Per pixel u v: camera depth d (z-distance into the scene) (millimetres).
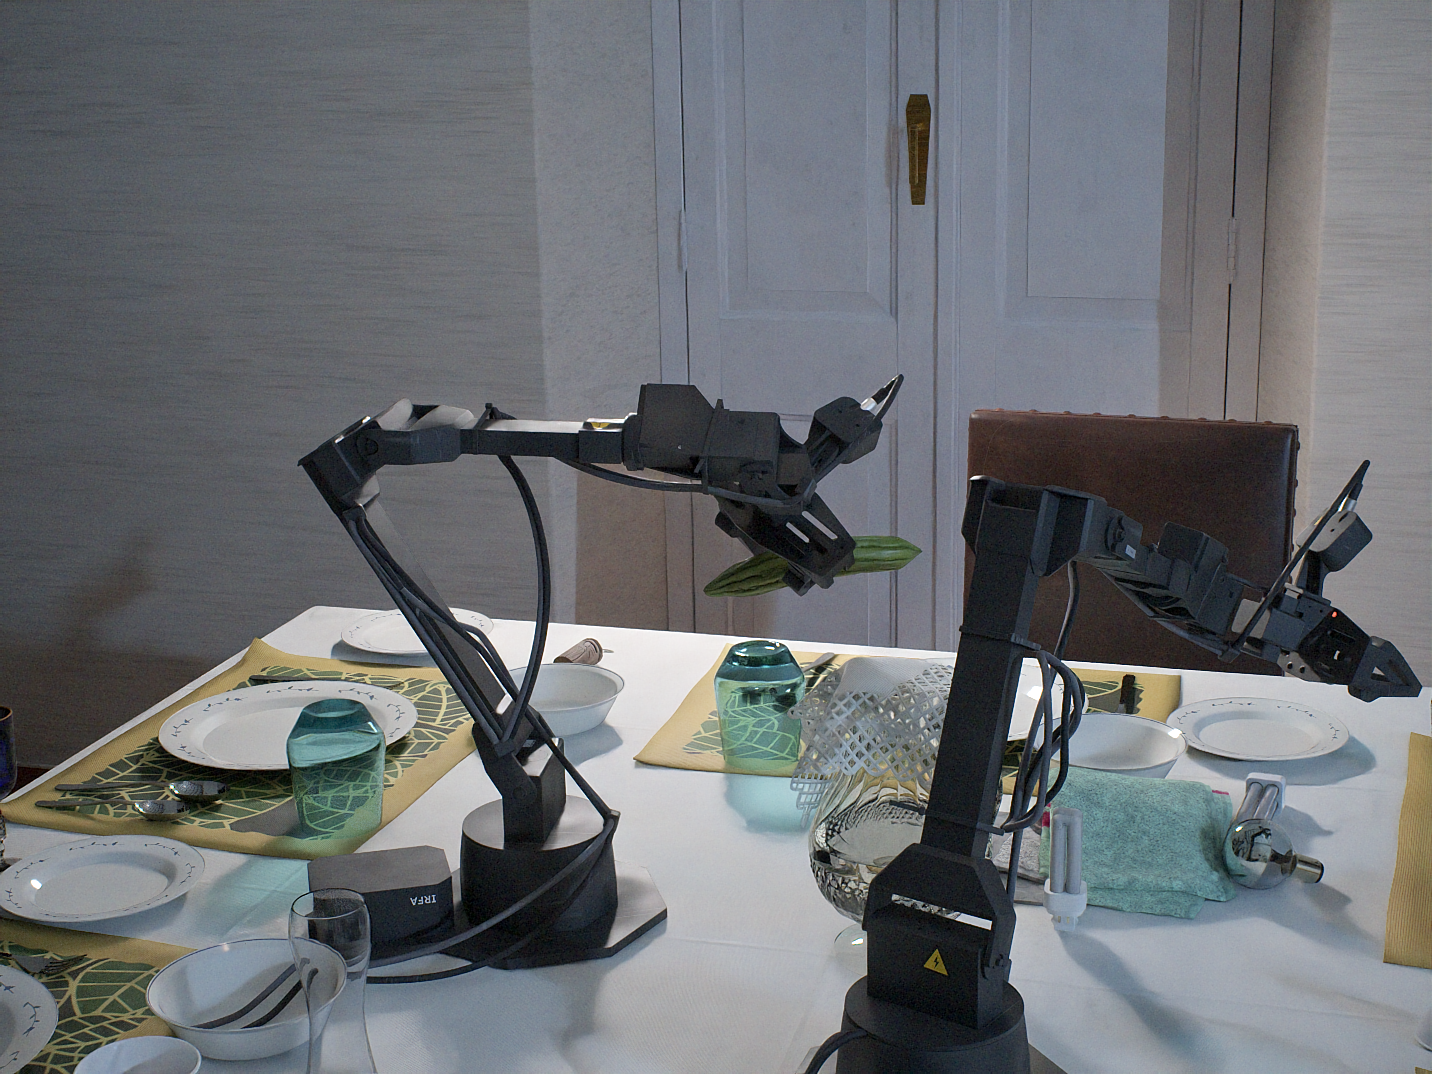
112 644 3870
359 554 3672
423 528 3623
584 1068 1563
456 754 2179
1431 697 2286
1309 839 1933
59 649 3907
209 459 3711
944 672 1669
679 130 3635
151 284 3657
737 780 2101
